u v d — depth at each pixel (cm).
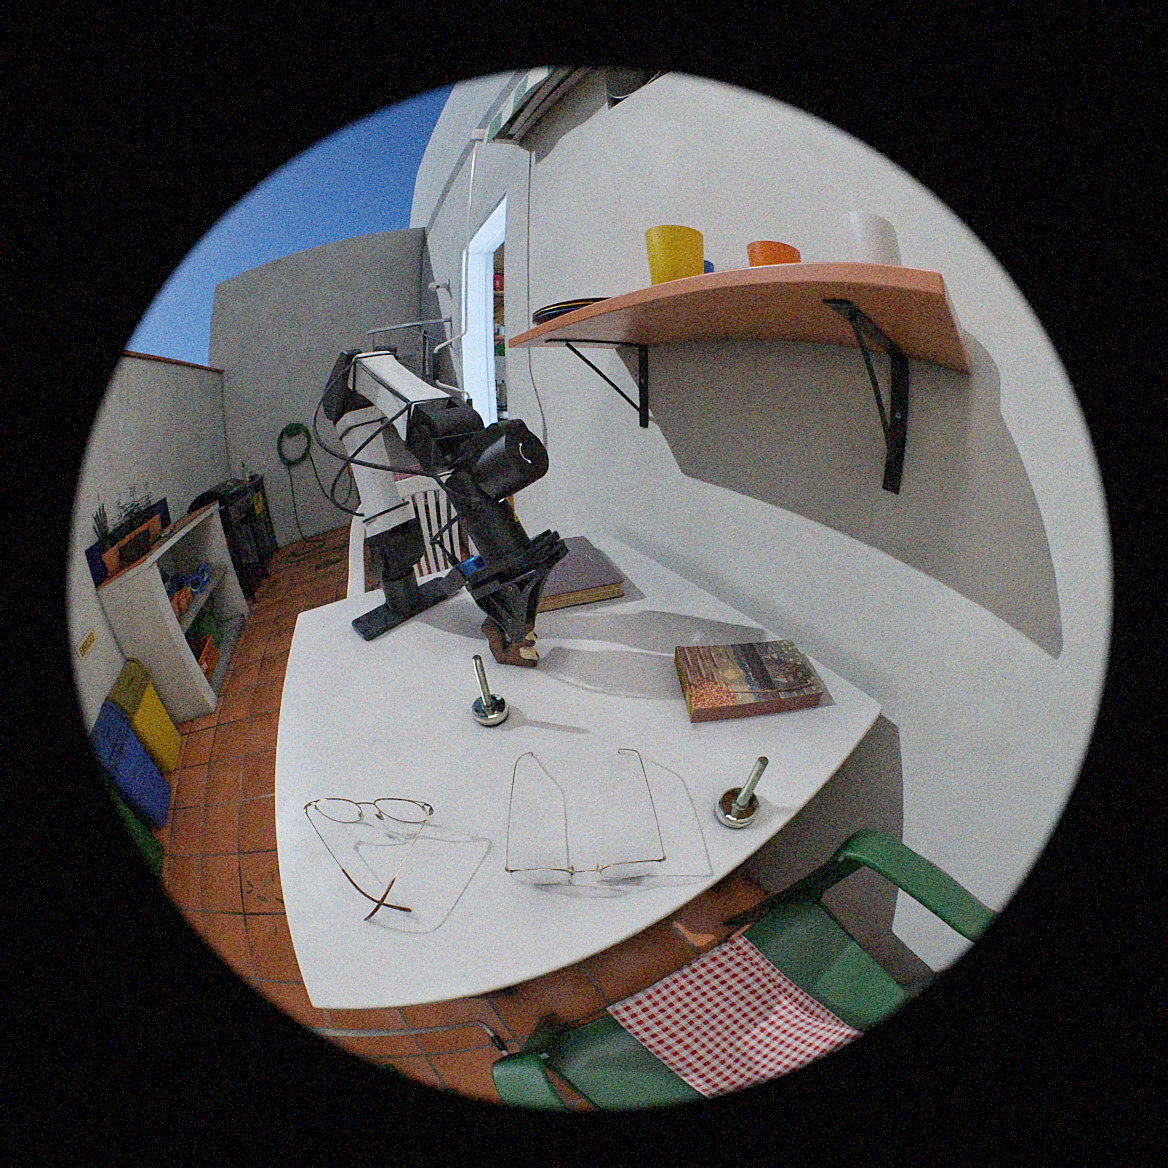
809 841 55.6
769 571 56.3
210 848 52.7
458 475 37.9
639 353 65.6
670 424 66.1
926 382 24.7
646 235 29.4
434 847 26.1
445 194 152.9
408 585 57.5
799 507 48.1
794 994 22.0
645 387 67.8
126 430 61.8
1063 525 12.6
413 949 16.5
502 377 309.5
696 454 63.0
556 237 72.8
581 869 25.3
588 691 44.8
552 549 41.5
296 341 227.9
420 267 257.4
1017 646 20.6
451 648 52.1
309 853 21.9
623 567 73.2
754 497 54.9
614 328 45.6
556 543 43.1
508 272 103.1
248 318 177.3
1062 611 13.9
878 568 39.0
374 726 38.3
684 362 57.5
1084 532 9.7
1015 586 20.6
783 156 18.9
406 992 12.5
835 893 48.0
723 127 20.5
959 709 28.9
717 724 39.1
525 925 20.4
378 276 239.8
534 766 35.2
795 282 17.0
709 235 39.6
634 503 83.2
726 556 63.9
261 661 150.8
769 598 57.6
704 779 32.9
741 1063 12.0
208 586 136.5
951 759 29.4
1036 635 17.8
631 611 59.8
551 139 51.0
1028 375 11.2
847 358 32.9
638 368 68.0
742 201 30.6
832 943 28.4
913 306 12.0
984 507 23.0
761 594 58.9
